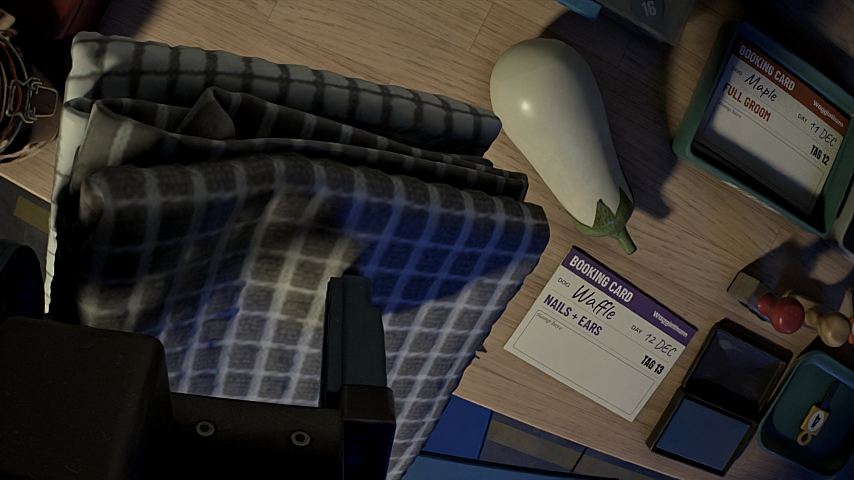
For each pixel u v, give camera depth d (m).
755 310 0.513
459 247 0.198
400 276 0.198
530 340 0.545
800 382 0.568
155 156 0.149
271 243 0.176
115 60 0.167
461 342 0.226
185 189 0.143
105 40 0.169
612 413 0.564
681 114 0.521
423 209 0.186
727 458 0.566
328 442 0.120
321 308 0.194
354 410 0.134
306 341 0.200
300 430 0.121
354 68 0.502
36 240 1.378
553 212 0.530
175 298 0.164
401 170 0.191
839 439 0.585
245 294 0.183
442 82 0.507
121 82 0.170
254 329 0.191
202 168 0.149
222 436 0.116
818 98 0.513
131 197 0.135
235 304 0.184
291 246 0.180
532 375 0.553
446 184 0.196
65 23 0.421
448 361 0.230
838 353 0.570
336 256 0.185
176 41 0.490
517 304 0.541
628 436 0.569
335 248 0.183
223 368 0.194
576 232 0.533
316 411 0.126
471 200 0.196
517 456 1.528
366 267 0.191
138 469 0.087
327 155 0.177
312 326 0.197
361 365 0.147
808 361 0.563
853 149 0.508
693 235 0.539
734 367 0.561
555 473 0.631
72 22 0.429
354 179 0.176
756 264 0.547
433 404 0.242
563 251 0.536
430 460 0.615
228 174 0.152
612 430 0.567
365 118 0.203
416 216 0.185
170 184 0.141
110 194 0.132
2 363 0.090
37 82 0.423
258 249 0.176
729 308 0.553
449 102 0.219
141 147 0.147
